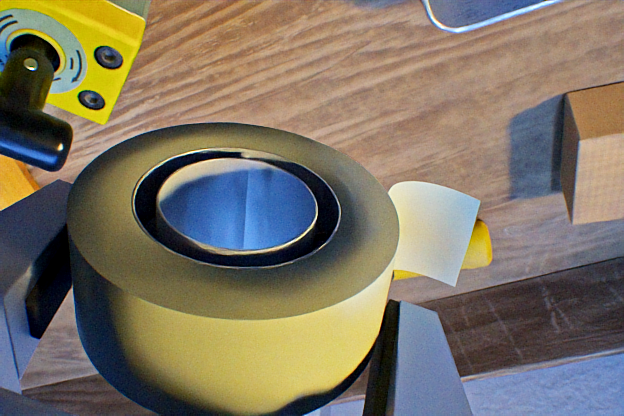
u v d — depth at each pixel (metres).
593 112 0.387
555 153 0.449
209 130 0.121
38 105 0.270
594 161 0.392
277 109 0.421
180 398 0.087
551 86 0.398
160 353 0.083
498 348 0.569
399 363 0.097
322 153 0.119
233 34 0.372
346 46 0.378
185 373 0.084
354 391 0.617
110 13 0.285
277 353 0.083
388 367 0.100
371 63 0.388
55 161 0.266
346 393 0.620
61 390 0.819
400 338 0.102
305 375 0.088
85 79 0.303
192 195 0.113
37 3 0.268
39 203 0.104
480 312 0.594
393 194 0.114
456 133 0.435
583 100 0.393
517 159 0.455
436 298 0.623
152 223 0.110
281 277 0.087
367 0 0.351
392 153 0.453
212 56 0.386
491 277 0.589
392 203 0.107
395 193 0.115
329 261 0.092
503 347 0.567
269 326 0.080
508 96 0.406
